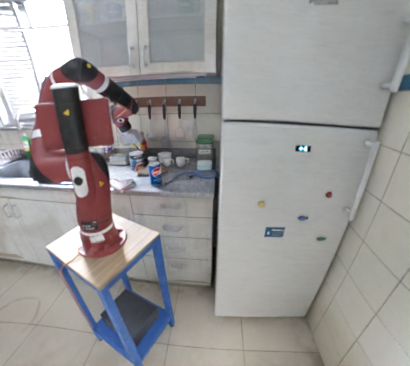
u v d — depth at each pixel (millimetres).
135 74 1011
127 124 1215
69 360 970
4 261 1571
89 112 606
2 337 1071
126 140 1336
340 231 858
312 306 1136
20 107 1489
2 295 1295
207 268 1272
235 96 660
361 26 535
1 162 1392
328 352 926
